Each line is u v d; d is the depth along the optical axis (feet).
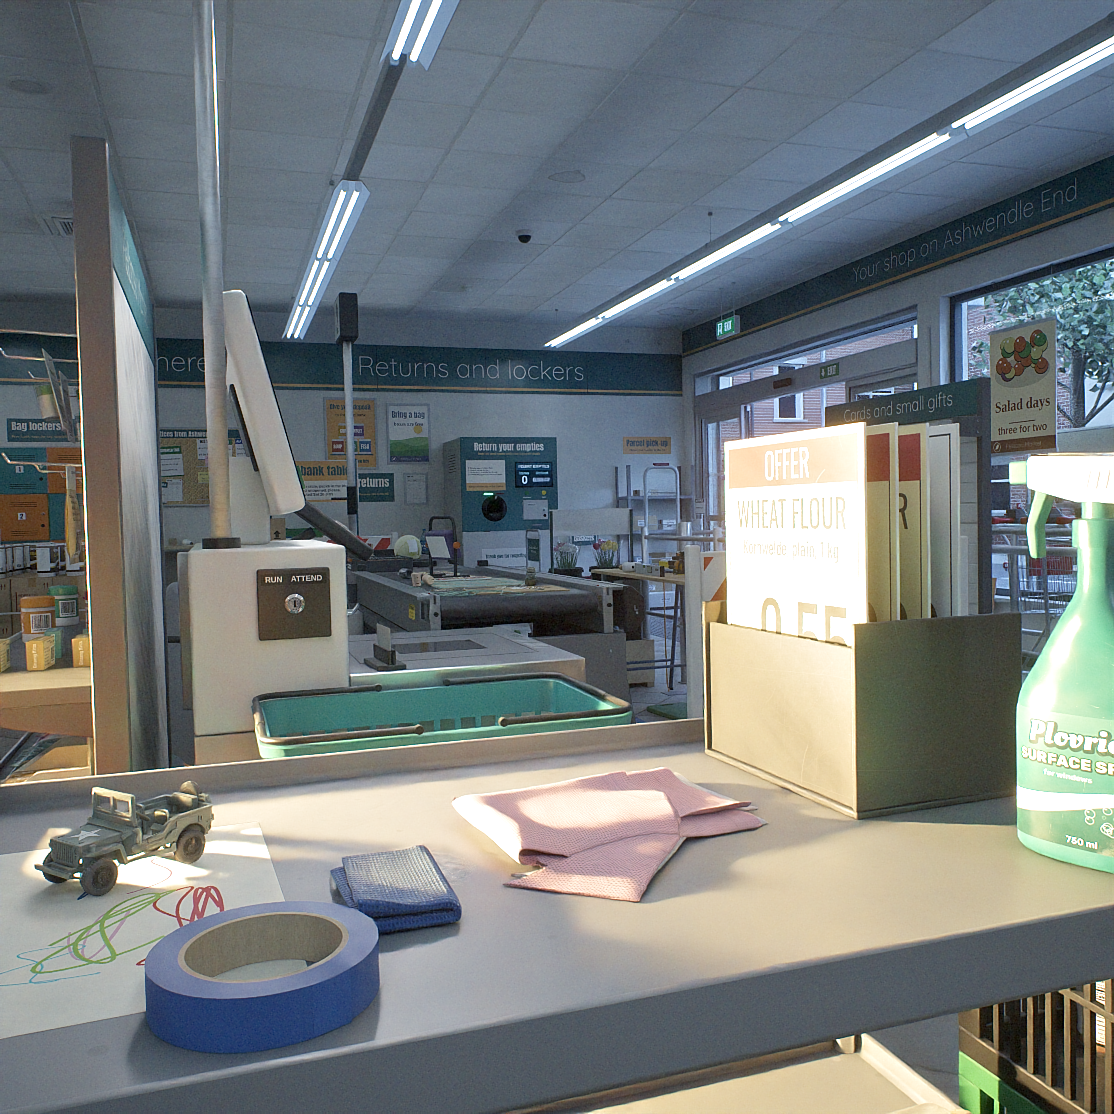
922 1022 7.023
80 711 4.069
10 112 16.678
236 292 4.742
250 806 2.754
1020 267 22.068
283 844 2.424
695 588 9.455
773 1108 3.266
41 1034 1.544
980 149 19.472
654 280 25.661
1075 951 1.735
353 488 16.432
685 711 17.664
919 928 1.858
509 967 1.737
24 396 30.941
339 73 15.511
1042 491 2.231
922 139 15.738
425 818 2.607
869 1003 1.601
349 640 6.141
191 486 32.504
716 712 3.180
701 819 2.465
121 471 4.316
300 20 13.835
